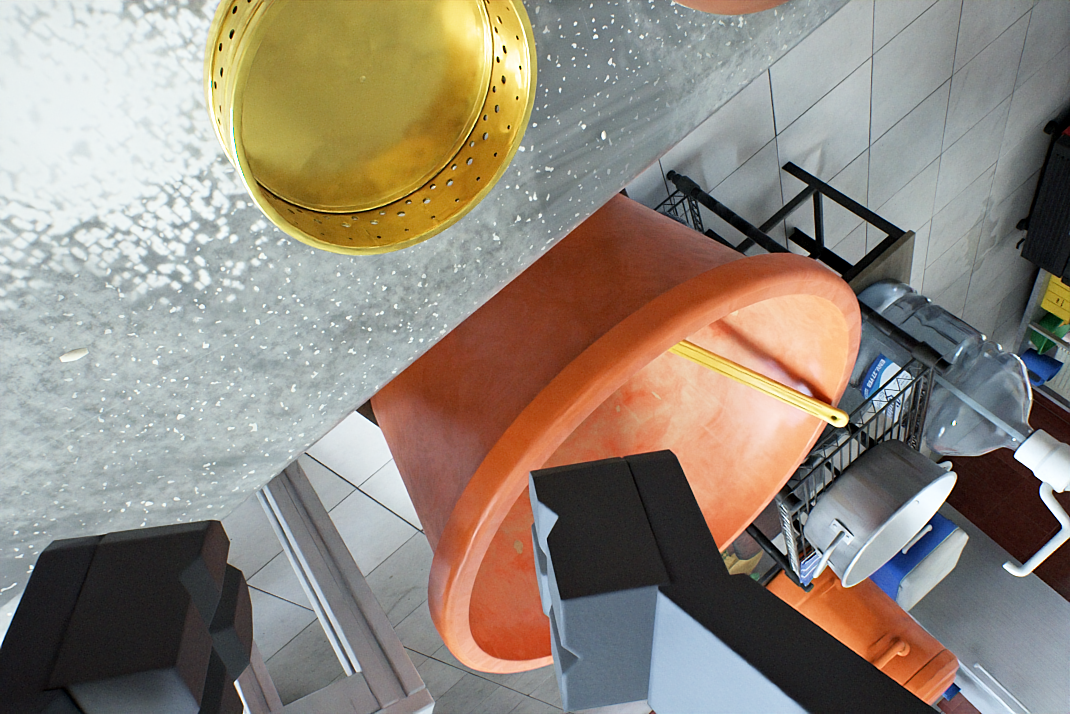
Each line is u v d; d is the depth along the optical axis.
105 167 0.174
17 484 0.211
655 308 0.682
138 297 0.198
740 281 0.704
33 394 0.198
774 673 0.058
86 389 0.205
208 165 0.188
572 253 0.808
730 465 1.135
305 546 0.723
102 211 0.179
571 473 0.076
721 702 0.064
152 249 0.193
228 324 0.219
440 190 0.220
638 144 0.268
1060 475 1.567
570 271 0.787
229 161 0.190
